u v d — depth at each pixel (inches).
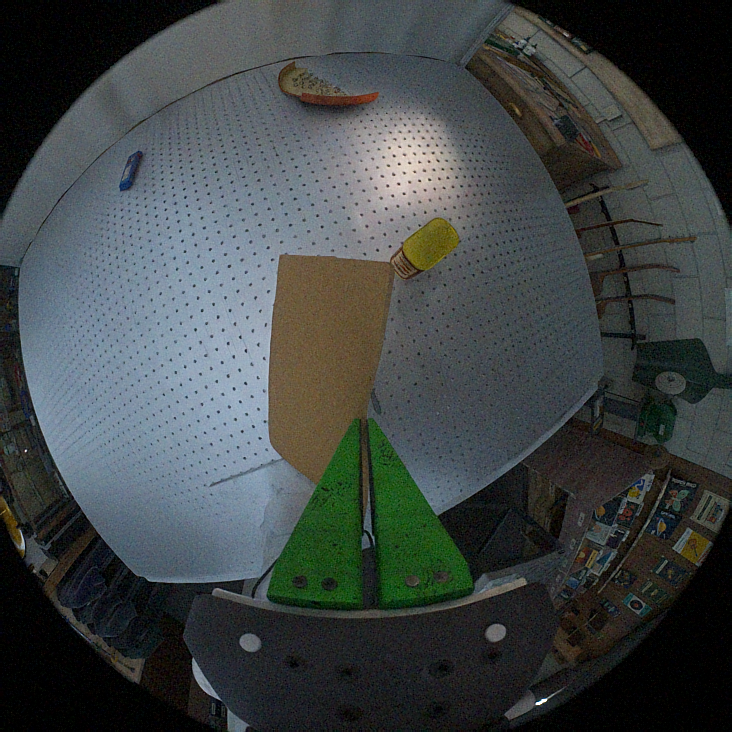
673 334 19.99
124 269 11.78
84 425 12.00
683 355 17.71
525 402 19.59
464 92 14.25
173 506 14.78
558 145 15.37
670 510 16.47
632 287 28.32
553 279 18.75
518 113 16.73
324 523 3.01
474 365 17.91
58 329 10.09
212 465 15.16
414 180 15.16
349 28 6.78
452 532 40.22
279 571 2.11
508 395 19.01
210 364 14.38
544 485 56.50
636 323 30.16
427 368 17.18
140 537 14.17
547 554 32.66
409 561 2.31
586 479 40.50
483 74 14.98
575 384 21.16
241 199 13.16
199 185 12.18
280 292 11.16
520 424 19.82
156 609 17.67
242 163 12.59
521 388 19.25
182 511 15.00
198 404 14.50
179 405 14.20
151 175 10.72
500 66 10.94
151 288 12.68
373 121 13.72
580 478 42.14
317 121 12.95
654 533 19.69
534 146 19.51
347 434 5.85
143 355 13.16
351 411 7.81
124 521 13.63
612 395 42.29
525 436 20.22
